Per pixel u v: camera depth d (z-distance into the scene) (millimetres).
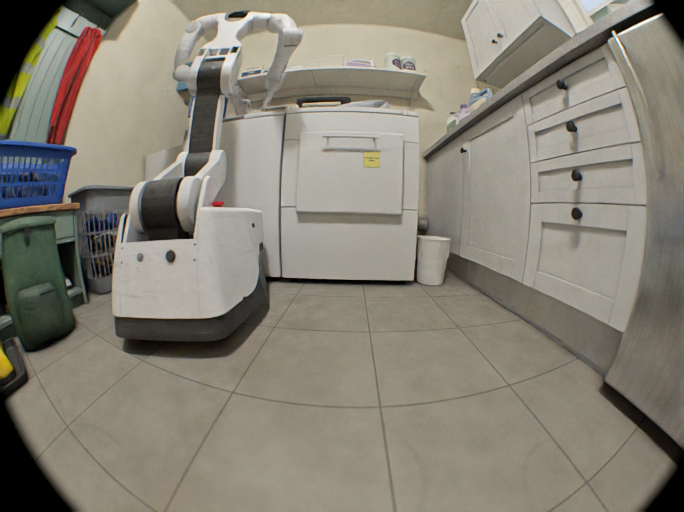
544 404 275
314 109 949
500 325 652
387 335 636
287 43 630
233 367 426
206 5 767
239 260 587
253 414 303
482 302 873
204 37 1182
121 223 355
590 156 317
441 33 1430
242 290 571
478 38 930
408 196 1039
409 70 1386
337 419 322
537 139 520
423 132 1654
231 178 997
